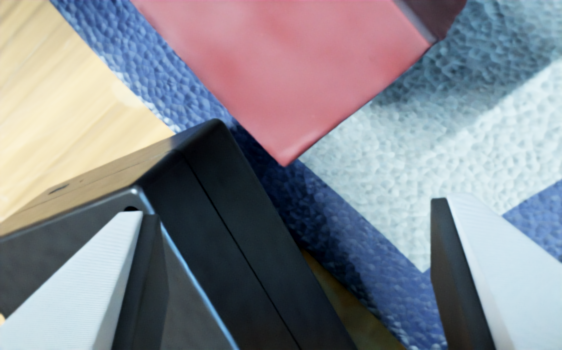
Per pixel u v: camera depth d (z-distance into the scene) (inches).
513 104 10.74
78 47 12.21
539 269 3.93
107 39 11.97
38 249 11.21
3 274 11.77
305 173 11.85
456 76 10.82
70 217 10.67
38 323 3.76
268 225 11.15
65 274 4.17
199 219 10.43
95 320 3.75
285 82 9.22
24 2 12.20
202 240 10.39
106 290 4.00
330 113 9.20
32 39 12.37
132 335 3.95
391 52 8.79
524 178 11.02
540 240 11.24
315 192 11.90
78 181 12.09
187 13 9.28
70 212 10.64
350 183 11.72
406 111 11.16
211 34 9.28
